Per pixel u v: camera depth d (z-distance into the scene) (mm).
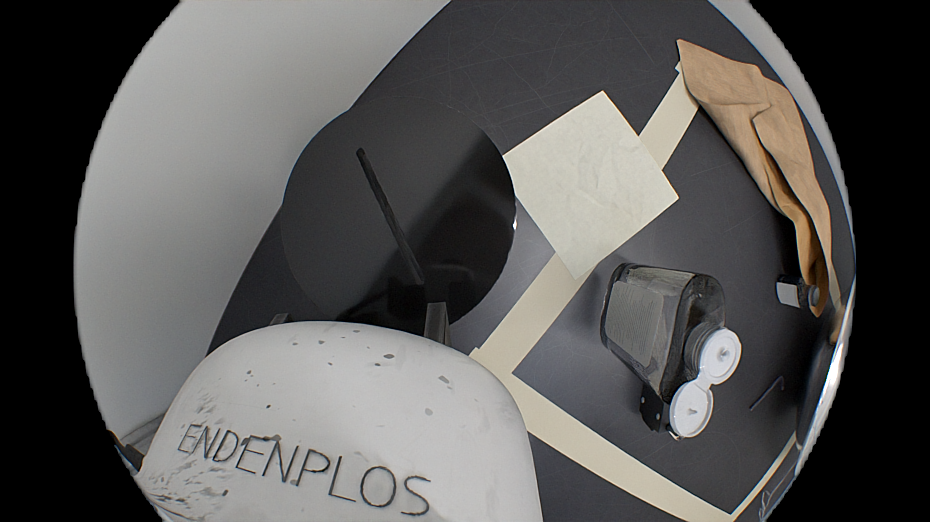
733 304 299
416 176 148
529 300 311
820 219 229
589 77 294
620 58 290
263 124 219
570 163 301
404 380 50
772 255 292
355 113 148
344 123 148
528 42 295
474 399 53
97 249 114
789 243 289
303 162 150
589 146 299
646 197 298
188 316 266
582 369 312
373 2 214
